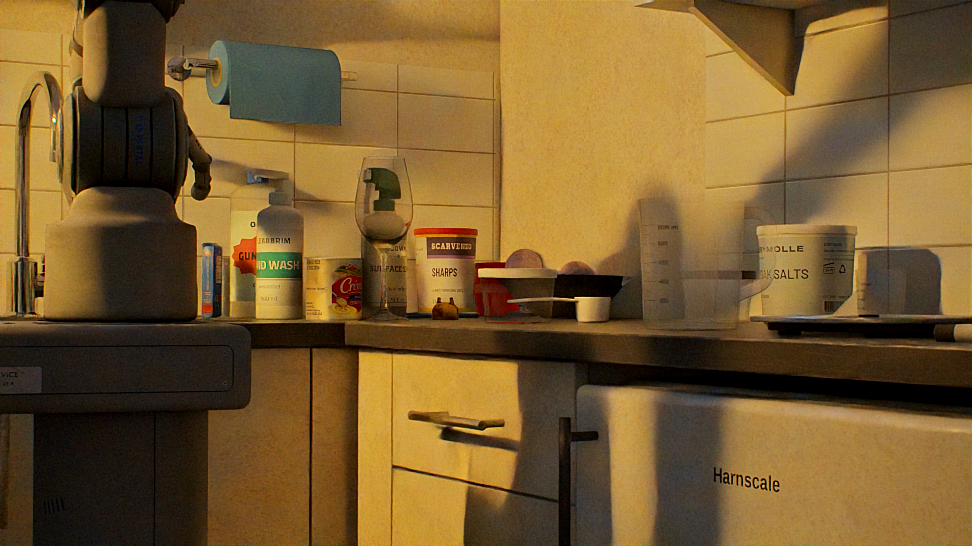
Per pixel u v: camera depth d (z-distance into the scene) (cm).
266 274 223.7
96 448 147.2
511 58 286.1
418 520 191.0
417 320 221.8
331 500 206.7
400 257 230.0
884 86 203.6
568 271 237.4
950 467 115.6
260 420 201.6
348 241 272.4
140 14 151.0
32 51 244.6
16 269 233.9
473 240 263.9
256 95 250.0
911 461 118.9
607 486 153.6
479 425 170.0
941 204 195.0
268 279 223.5
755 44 215.0
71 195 153.6
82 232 150.5
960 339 124.4
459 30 285.1
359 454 205.4
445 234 260.8
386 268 227.6
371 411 202.4
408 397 193.5
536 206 278.4
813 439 128.2
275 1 266.6
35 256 244.7
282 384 203.1
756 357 133.7
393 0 278.2
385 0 277.4
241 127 262.3
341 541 207.4
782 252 192.3
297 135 267.6
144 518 148.2
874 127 205.1
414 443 192.0
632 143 253.3
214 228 259.8
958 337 124.4
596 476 155.3
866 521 123.0
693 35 239.7
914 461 118.6
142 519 148.1
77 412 142.4
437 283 261.2
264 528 201.8
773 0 211.5
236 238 238.8
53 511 148.7
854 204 208.2
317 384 205.7
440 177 281.9
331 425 206.7
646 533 148.0
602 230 260.5
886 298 203.0
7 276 234.7
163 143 153.1
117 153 151.9
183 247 154.7
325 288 220.4
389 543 197.7
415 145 279.3
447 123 282.7
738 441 136.4
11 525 185.4
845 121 209.8
